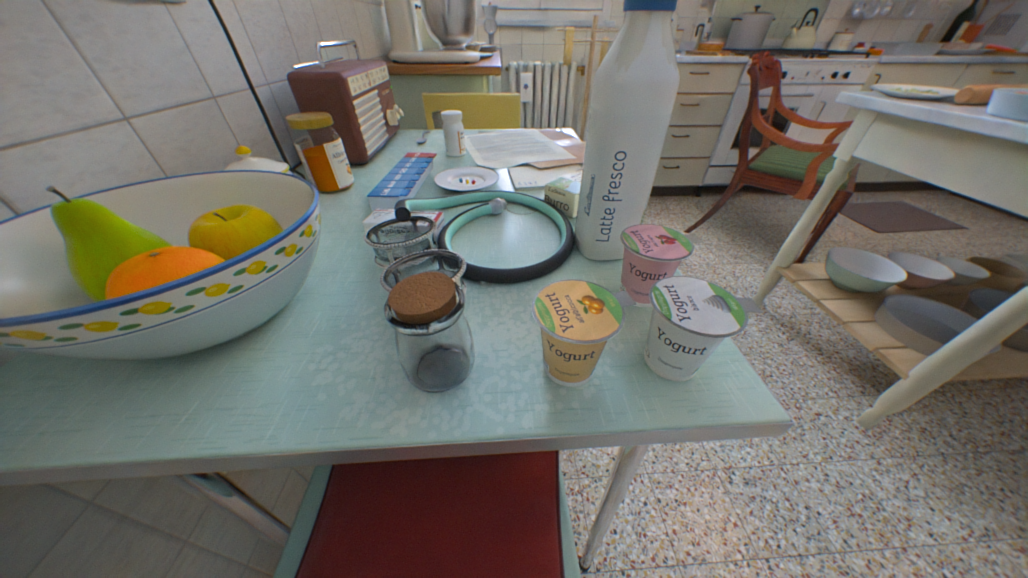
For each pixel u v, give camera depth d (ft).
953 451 3.164
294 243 0.858
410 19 3.760
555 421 0.775
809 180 4.797
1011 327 2.348
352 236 1.452
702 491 2.871
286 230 0.825
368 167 2.167
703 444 3.196
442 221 1.484
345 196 1.794
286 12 2.186
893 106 2.818
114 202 1.030
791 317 4.621
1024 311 2.274
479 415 0.785
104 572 1.117
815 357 4.058
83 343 0.649
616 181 1.092
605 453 3.121
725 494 2.854
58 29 1.048
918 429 3.335
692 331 0.706
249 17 1.857
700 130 6.800
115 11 1.206
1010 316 2.330
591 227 1.226
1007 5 6.935
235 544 1.642
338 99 1.896
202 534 1.470
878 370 3.910
